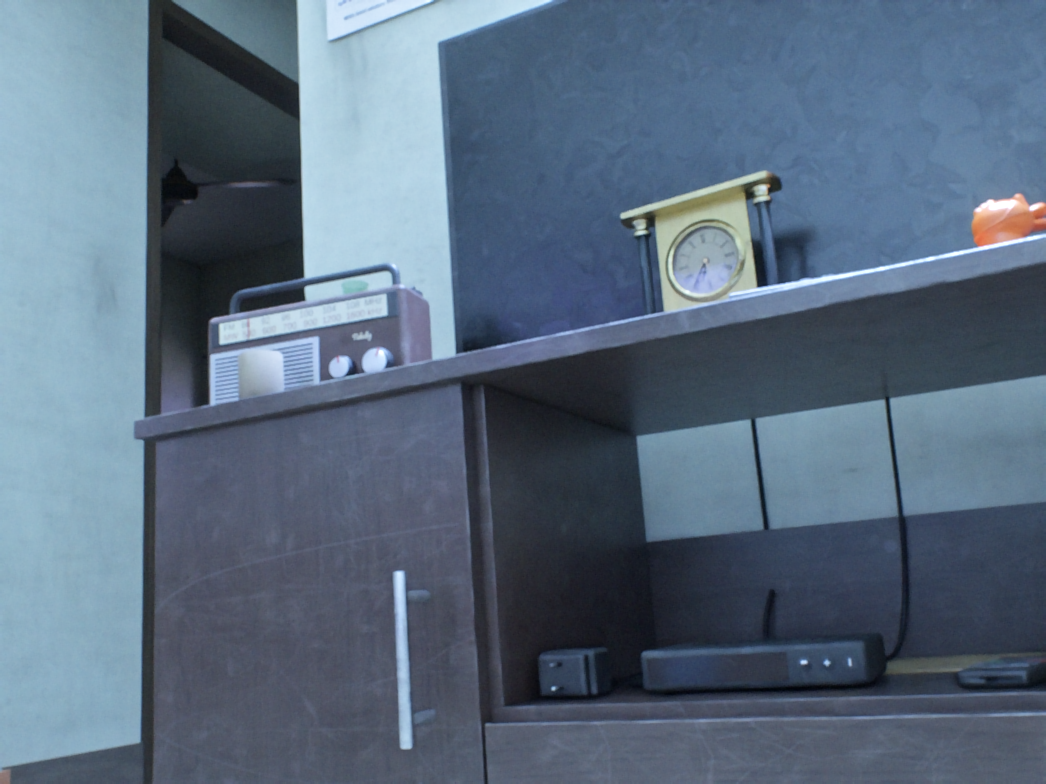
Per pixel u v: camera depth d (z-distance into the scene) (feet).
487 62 3.957
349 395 2.960
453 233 3.904
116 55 8.798
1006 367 3.199
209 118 11.652
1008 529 3.329
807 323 2.508
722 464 3.879
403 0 4.958
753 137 3.403
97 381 8.056
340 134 5.032
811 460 3.729
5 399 7.298
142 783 7.779
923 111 3.160
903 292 2.303
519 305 3.715
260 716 2.981
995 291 2.348
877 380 3.255
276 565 3.043
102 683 7.647
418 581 2.808
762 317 2.433
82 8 8.538
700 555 3.785
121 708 7.764
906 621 3.425
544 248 3.705
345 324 3.437
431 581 2.789
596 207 3.634
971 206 3.049
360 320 3.419
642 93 3.623
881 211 3.169
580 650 2.818
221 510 3.177
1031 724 2.084
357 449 2.975
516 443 3.024
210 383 3.581
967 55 3.126
